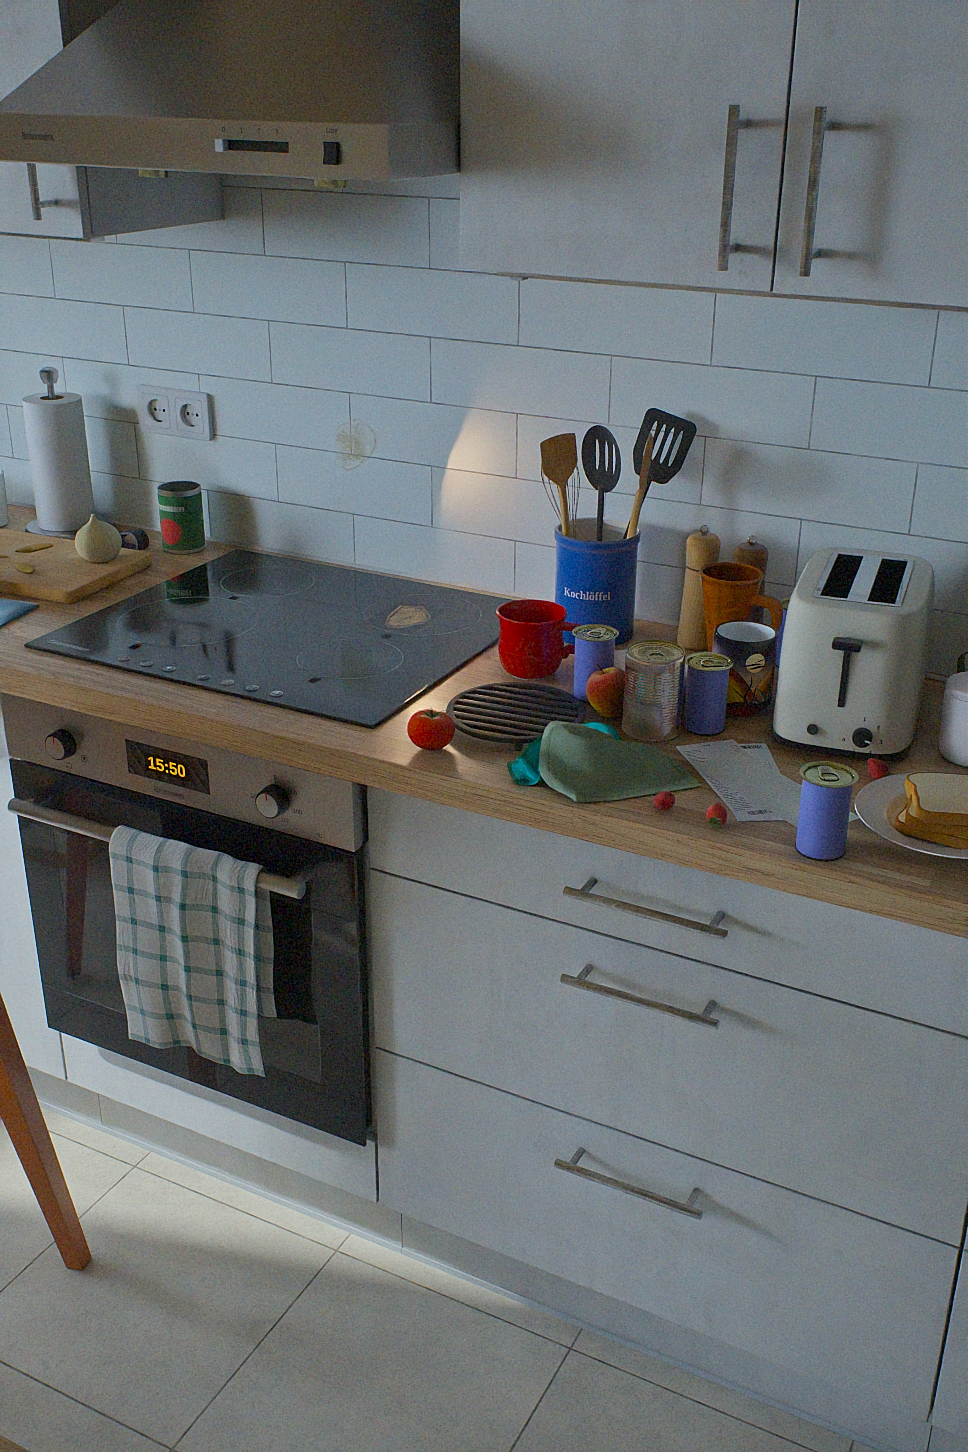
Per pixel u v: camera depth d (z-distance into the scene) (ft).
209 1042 6.687
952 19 4.745
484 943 6.080
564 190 5.564
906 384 6.271
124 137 5.789
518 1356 6.822
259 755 6.102
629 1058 5.944
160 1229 7.540
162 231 7.778
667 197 5.390
